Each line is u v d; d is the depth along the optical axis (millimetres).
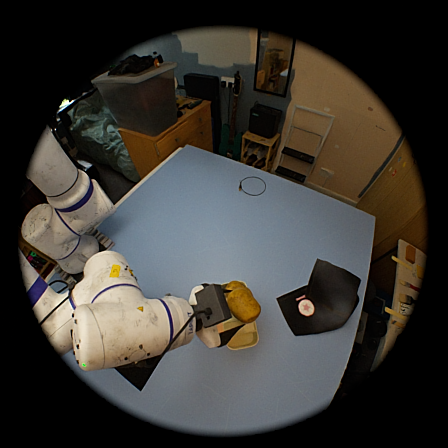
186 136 1573
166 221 914
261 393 541
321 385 541
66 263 667
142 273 772
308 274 759
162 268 783
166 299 335
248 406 521
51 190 452
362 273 752
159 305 304
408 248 916
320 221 901
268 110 1611
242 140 1836
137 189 1038
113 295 284
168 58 1745
